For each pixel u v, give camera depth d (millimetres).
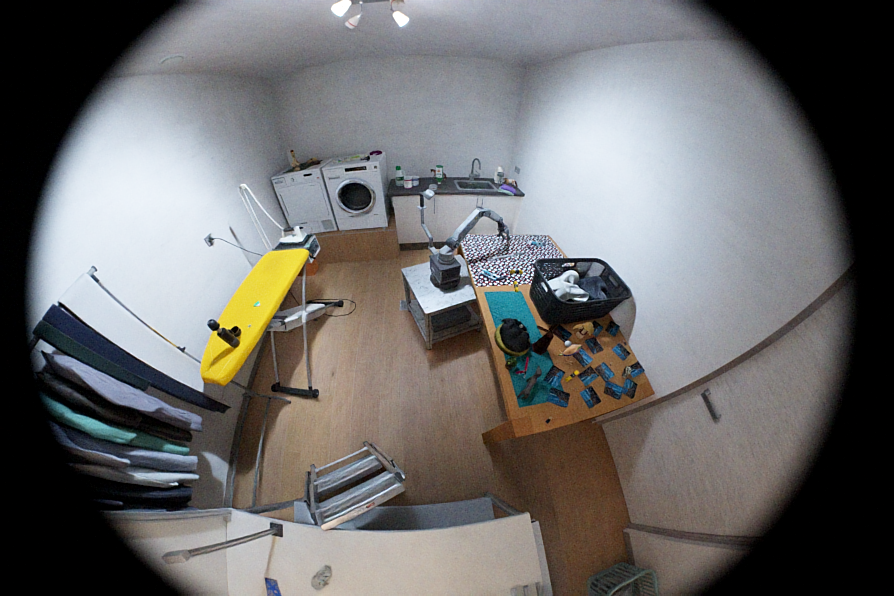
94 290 318
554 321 1211
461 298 1616
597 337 1192
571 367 1061
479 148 2461
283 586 287
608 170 1156
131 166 472
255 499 859
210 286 1245
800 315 250
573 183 1553
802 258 225
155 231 740
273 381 1641
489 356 1926
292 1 330
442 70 1670
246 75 1061
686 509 505
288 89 1541
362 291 2452
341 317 2186
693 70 349
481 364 1871
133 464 273
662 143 711
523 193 2437
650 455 901
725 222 521
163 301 826
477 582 392
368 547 485
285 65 1160
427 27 848
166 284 851
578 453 1297
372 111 1967
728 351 538
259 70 1063
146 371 524
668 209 806
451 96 1922
